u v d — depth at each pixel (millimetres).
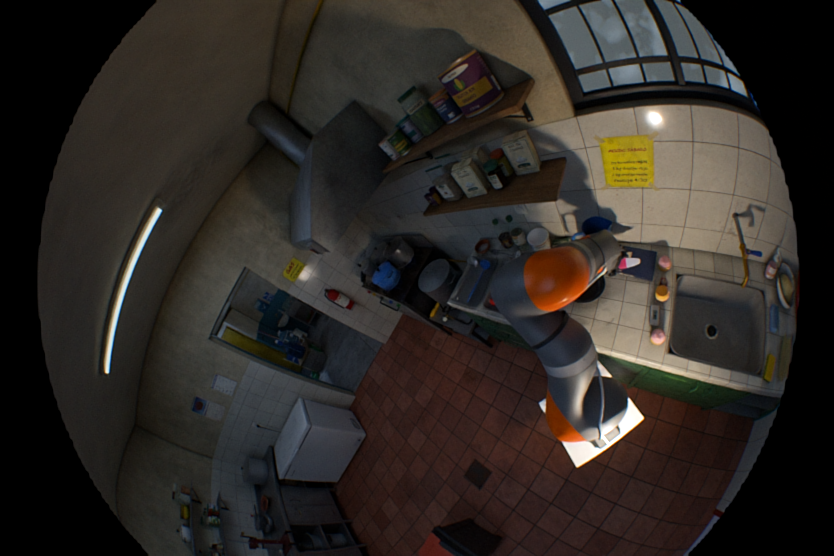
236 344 3643
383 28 505
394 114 915
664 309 560
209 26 220
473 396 1805
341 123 908
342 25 517
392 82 741
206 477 1274
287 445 1852
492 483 1254
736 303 331
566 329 404
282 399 2210
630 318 658
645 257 687
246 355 1974
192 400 1518
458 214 1447
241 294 4459
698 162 295
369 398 2657
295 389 2307
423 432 1905
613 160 550
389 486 1736
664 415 738
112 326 500
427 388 2179
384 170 989
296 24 519
